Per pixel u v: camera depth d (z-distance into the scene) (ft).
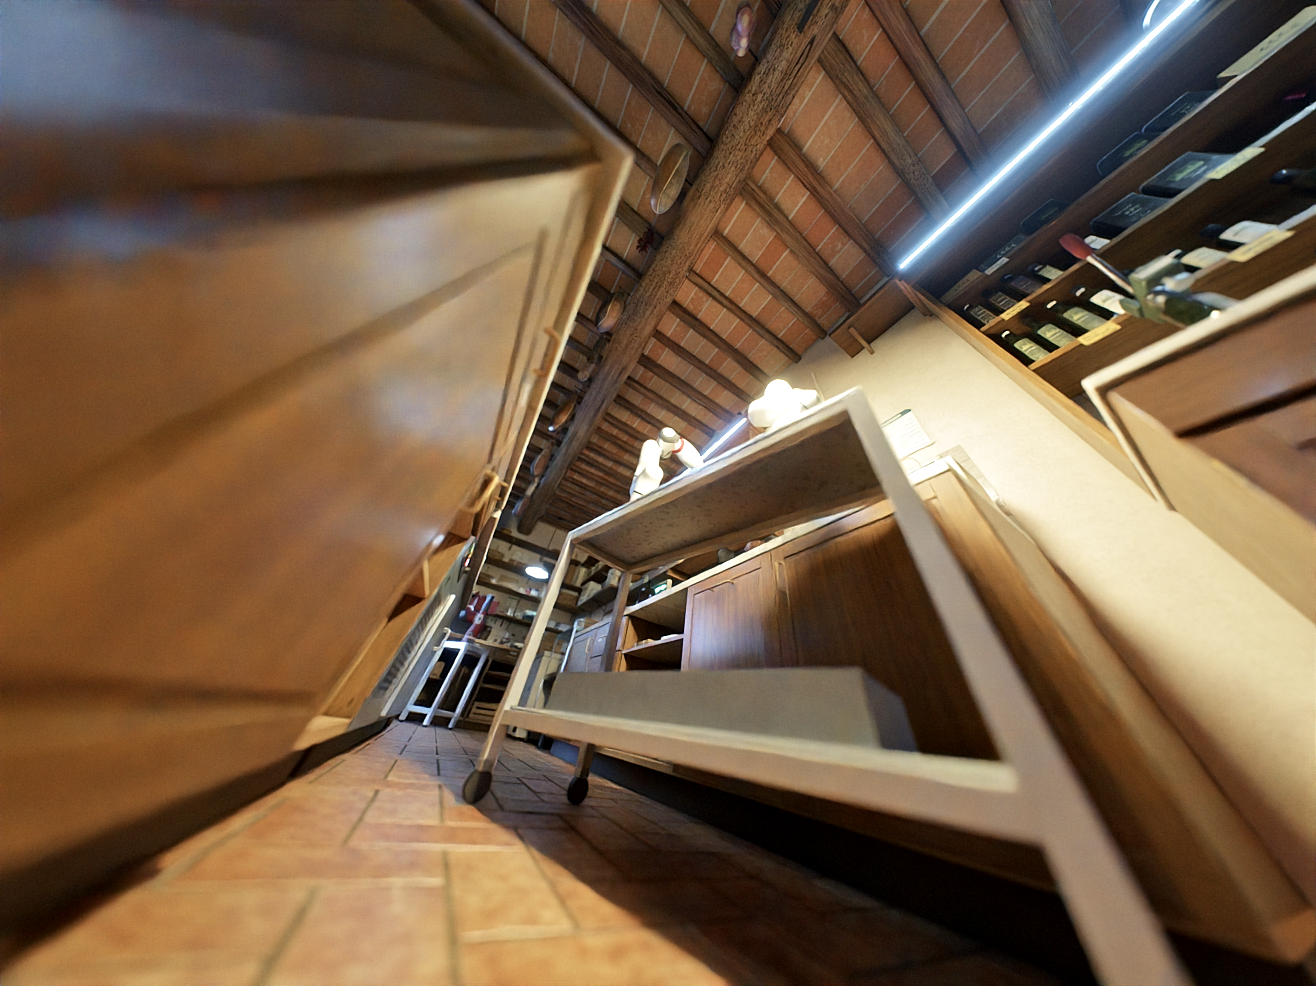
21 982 0.723
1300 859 1.855
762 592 3.913
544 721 2.537
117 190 0.329
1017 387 4.189
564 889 1.556
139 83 0.364
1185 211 3.098
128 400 0.349
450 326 0.914
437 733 8.271
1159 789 1.376
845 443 2.594
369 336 0.649
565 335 2.303
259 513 0.599
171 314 0.347
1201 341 1.778
